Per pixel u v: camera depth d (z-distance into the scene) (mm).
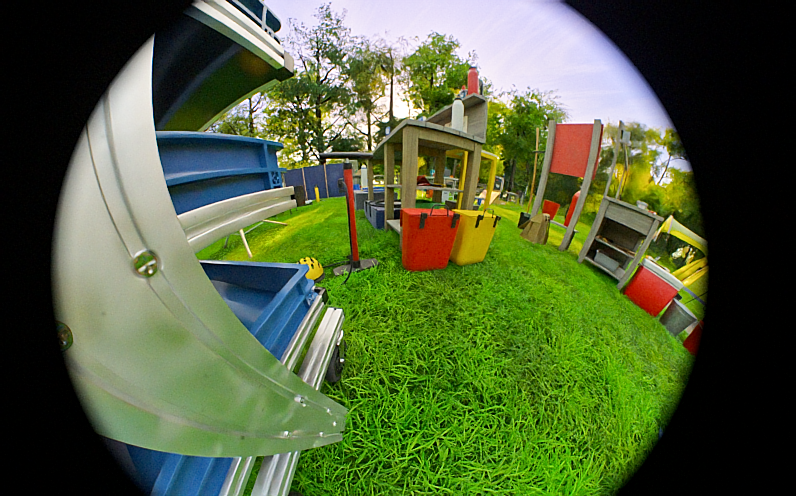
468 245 801
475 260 903
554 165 945
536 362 304
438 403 287
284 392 102
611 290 489
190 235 57
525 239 1367
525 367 317
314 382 214
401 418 260
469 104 602
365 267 866
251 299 246
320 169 3926
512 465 109
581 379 199
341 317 364
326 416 166
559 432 121
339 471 159
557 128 700
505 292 602
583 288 561
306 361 247
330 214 2138
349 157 552
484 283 725
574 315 403
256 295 257
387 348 445
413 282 727
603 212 545
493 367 340
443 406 273
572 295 542
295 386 111
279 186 142
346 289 702
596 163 487
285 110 6952
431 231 699
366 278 789
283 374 98
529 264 851
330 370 304
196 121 81
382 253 993
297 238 1267
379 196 2283
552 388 233
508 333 429
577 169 706
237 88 70
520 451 132
